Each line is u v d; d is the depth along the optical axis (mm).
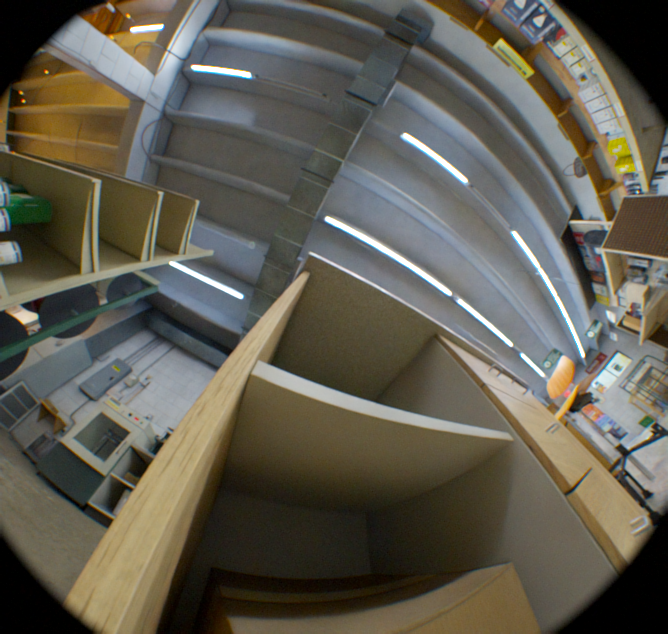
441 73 1224
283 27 1040
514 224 2257
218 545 201
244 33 939
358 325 544
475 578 68
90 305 579
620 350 2354
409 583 104
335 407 137
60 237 355
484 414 276
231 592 67
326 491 257
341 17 863
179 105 1541
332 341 571
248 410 145
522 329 3188
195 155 2008
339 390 665
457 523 188
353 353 588
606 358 2780
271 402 138
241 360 119
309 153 1933
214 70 1177
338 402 141
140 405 1758
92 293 574
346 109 1410
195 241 2652
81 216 334
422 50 1026
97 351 1714
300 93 1492
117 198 565
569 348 3444
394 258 2404
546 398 4580
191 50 948
